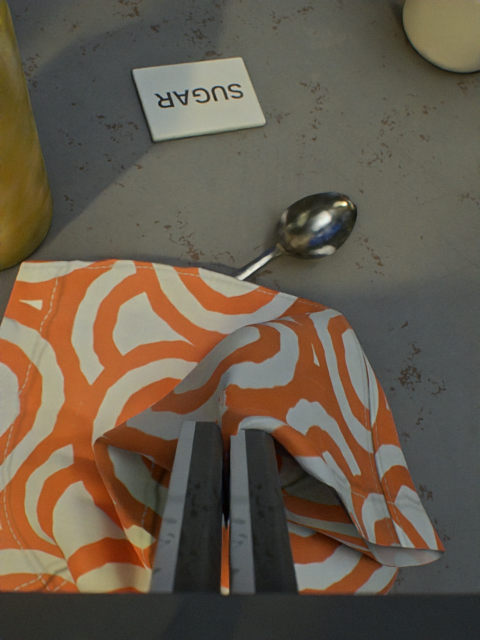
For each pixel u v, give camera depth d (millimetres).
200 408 136
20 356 217
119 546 184
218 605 52
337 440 173
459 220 286
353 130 289
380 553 178
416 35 302
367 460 190
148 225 248
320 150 281
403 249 273
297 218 260
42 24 269
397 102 301
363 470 184
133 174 254
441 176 292
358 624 51
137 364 223
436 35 292
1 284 227
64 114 256
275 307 240
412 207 282
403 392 250
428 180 289
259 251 256
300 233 260
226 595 53
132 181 253
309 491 138
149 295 226
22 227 206
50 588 196
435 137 299
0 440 207
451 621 51
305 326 189
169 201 254
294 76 291
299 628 50
